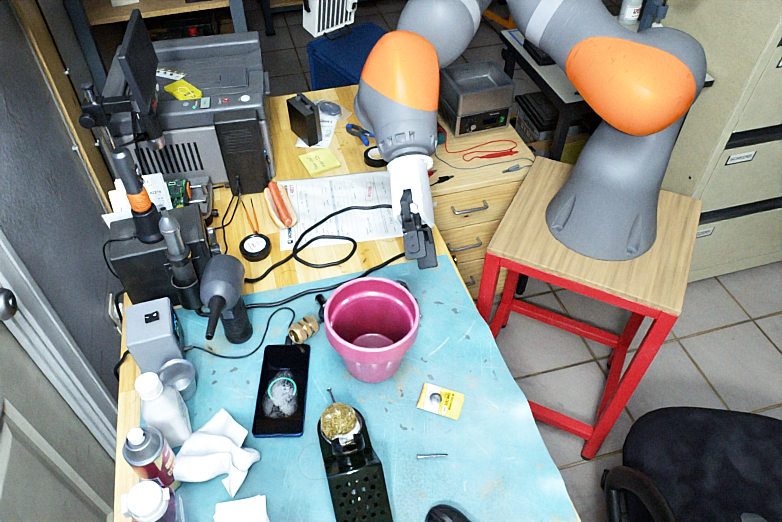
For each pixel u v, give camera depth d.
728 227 1.882
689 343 1.905
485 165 1.627
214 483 0.799
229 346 0.958
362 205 1.200
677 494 1.079
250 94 1.150
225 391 0.899
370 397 0.886
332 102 1.478
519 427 0.847
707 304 2.015
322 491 0.789
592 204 1.177
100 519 1.232
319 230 1.150
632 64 0.952
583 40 1.005
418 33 1.006
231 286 0.833
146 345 0.865
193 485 0.798
